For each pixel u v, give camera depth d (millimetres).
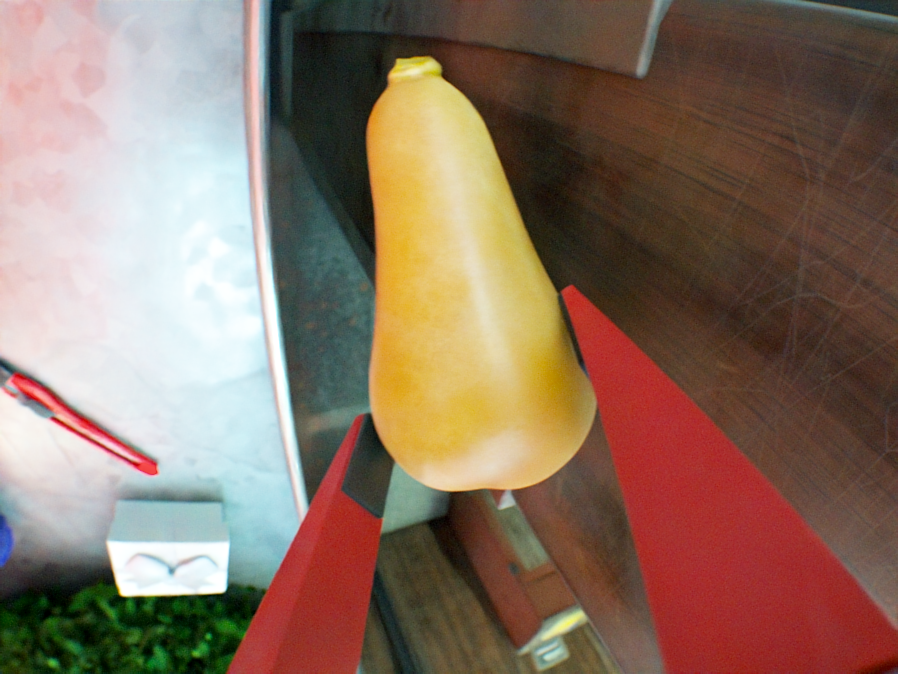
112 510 290
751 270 92
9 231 162
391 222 108
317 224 1172
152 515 291
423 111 99
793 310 84
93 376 224
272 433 303
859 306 70
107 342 217
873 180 64
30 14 119
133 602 321
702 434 56
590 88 128
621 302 134
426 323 106
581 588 171
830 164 71
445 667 1768
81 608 304
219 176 193
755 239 90
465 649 1847
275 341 191
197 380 255
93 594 310
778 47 73
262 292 176
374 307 1417
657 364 124
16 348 194
